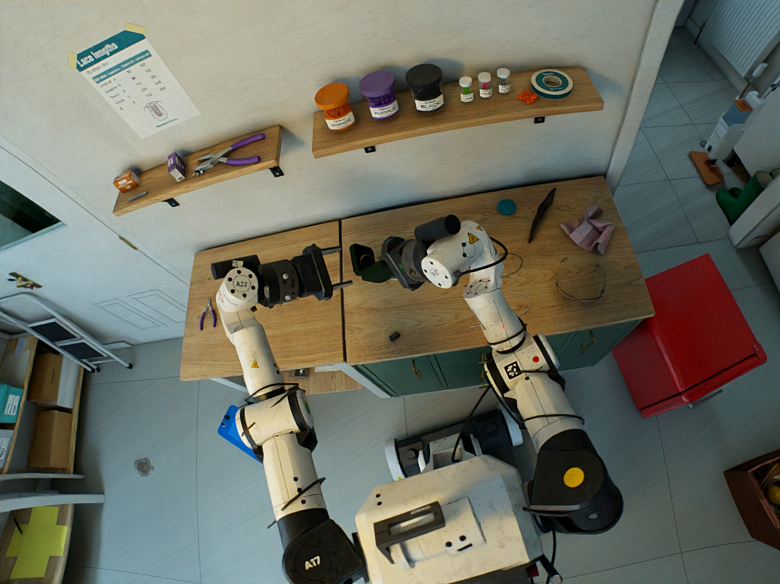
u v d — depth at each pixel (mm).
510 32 799
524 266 1191
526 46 834
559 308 1118
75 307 1833
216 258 1444
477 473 567
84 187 1073
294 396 708
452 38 814
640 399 1619
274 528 1801
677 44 2592
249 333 739
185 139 994
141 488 2005
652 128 2297
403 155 1162
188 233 1394
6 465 1651
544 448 602
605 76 907
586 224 1120
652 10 716
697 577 1331
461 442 1187
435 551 429
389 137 898
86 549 1901
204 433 2075
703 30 2380
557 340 1212
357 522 572
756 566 1303
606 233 1098
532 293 1153
